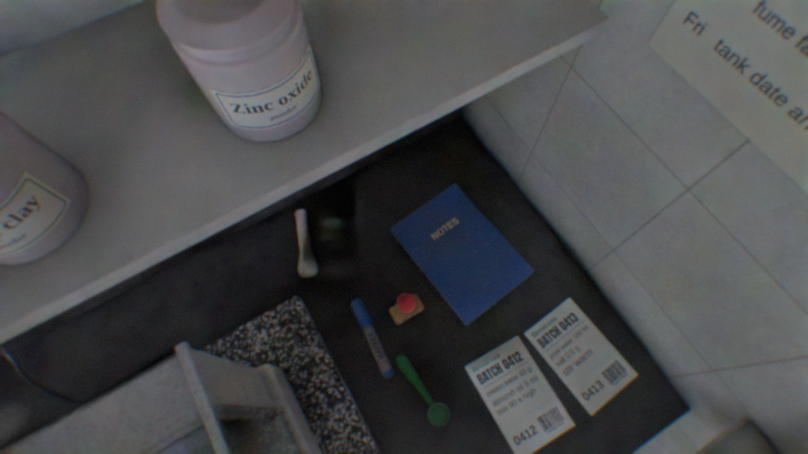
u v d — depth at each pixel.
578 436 0.677
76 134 0.374
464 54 0.399
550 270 0.777
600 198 0.648
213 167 0.359
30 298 0.321
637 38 0.461
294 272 0.783
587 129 0.599
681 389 0.706
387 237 0.806
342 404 0.662
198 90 0.389
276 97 0.323
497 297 0.748
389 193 0.839
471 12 0.418
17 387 0.718
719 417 0.655
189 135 0.371
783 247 0.433
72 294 0.323
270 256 0.796
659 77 0.461
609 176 0.606
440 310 0.753
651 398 0.696
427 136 0.886
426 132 0.878
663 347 0.693
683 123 0.463
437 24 0.413
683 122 0.462
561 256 0.786
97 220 0.343
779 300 0.466
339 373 0.701
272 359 0.689
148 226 0.341
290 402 0.605
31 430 0.694
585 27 0.409
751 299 0.497
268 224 0.819
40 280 0.326
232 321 0.753
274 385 0.597
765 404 0.559
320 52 0.403
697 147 0.462
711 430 0.690
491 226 0.797
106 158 0.364
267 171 0.357
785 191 0.404
